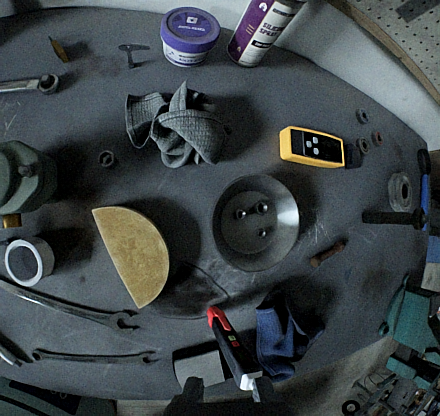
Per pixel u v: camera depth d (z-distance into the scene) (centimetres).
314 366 34.1
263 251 28.3
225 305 28.2
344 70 35.8
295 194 32.0
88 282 22.6
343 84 37.3
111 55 23.3
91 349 22.0
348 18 22.3
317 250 33.4
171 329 25.8
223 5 24.8
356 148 34.0
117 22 23.2
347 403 165.6
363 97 39.5
